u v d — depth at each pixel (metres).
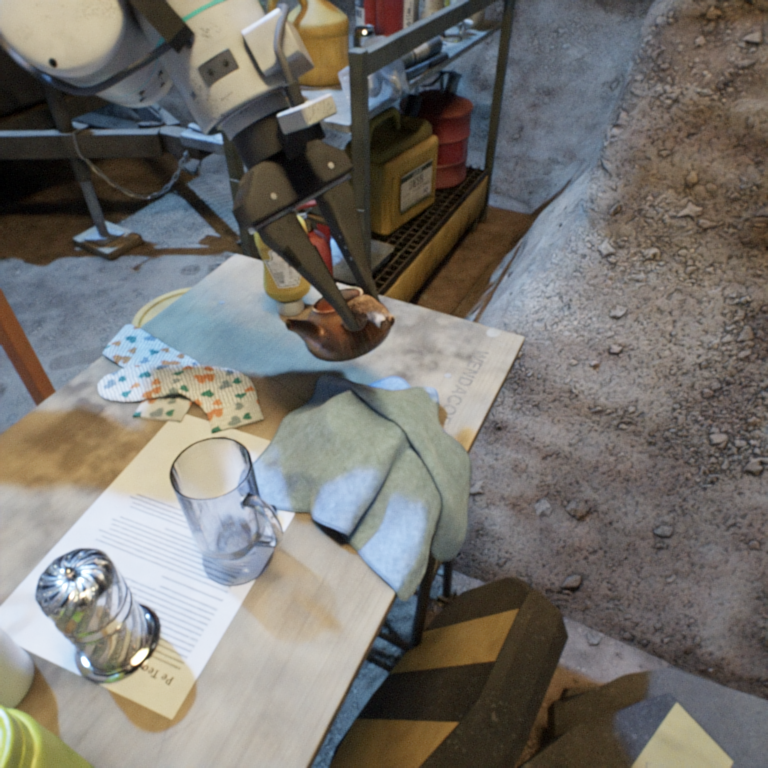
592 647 1.315
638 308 1.217
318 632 0.535
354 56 1.313
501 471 1.386
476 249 2.581
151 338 0.833
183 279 2.399
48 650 0.522
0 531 0.611
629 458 1.287
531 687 0.835
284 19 0.455
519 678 0.829
